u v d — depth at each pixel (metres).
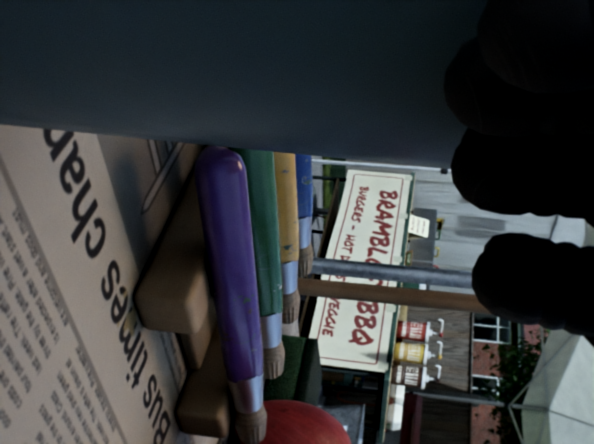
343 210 4.557
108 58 0.091
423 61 0.082
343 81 0.087
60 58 0.093
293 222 0.367
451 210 6.868
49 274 0.203
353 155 0.109
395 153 0.104
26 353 0.195
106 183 0.233
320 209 5.376
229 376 0.319
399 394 4.071
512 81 0.052
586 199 0.077
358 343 3.745
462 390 7.105
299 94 0.091
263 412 0.346
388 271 1.840
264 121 0.099
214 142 0.113
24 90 0.101
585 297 0.082
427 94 0.087
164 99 0.097
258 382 0.325
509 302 0.085
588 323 0.083
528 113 0.066
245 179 0.249
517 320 0.087
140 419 0.290
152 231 0.279
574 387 6.224
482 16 0.052
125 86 0.096
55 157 0.198
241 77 0.090
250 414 0.340
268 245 0.320
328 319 3.869
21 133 0.180
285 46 0.084
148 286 0.267
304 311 3.989
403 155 0.104
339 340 3.763
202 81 0.092
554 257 0.084
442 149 0.099
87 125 0.112
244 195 0.252
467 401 6.873
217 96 0.094
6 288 0.182
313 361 0.570
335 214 4.926
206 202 0.249
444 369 7.299
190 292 0.264
